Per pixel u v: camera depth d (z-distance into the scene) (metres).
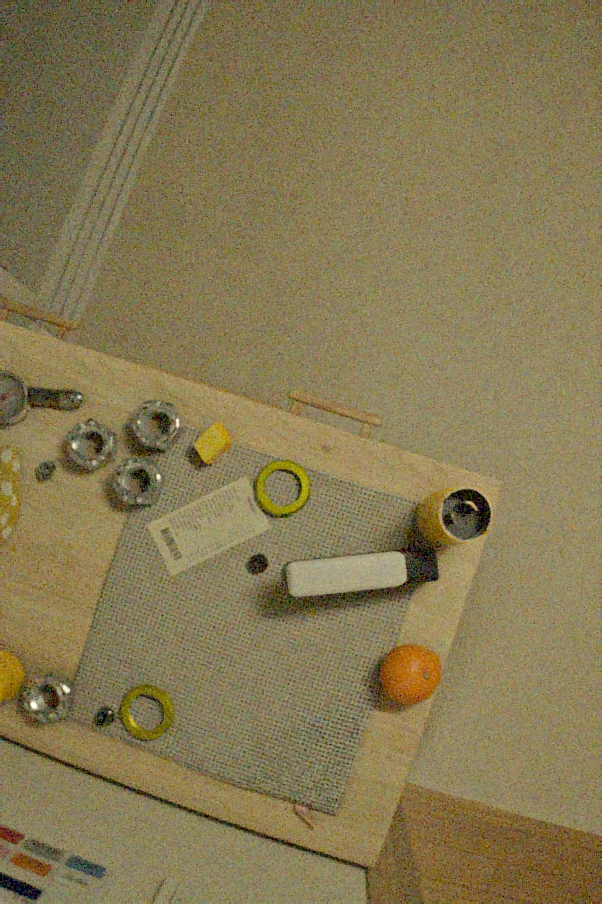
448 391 1.797
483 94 1.876
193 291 1.846
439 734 1.713
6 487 0.862
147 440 0.851
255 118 1.890
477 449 1.780
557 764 1.693
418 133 1.870
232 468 0.871
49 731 0.845
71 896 0.563
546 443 1.775
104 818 0.755
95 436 0.880
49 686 0.851
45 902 0.541
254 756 0.830
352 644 0.844
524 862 1.670
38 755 0.857
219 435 0.848
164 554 0.860
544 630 1.729
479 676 1.724
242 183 1.872
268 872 0.753
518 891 1.663
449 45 1.895
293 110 1.889
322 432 0.871
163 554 0.860
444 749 1.708
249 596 0.854
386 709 0.835
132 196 1.879
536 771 1.694
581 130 1.857
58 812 0.731
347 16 1.914
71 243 1.871
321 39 1.909
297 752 0.826
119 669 0.851
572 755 1.694
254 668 0.844
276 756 0.827
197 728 0.840
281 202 1.862
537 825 1.679
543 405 1.785
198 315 1.839
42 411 0.886
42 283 1.863
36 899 0.539
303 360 1.818
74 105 1.915
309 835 0.823
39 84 1.927
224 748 0.834
